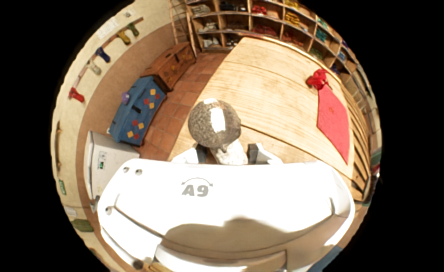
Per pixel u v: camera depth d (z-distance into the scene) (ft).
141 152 3.887
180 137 0.666
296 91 0.604
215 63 4.399
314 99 0.559
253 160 0.330
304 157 0.500
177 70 3.845
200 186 0.166
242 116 0.628
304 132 0.532
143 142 3.875
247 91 0.665
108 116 2.709
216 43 4.272
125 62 2.124
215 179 0.180
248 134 0.598
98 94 1.665
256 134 0.590
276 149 0.549
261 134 0.584
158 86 3.391
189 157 0.313
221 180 0.177
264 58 0.738
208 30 2.915
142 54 2.670
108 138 2.700
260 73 0.691
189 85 4.235
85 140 1.576
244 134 0.602
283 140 0.554
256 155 0.318
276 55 0.738
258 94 0.647
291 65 0.676
